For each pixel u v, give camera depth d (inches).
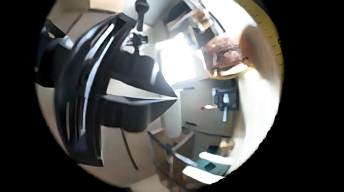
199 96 27.33
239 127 3.51
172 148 15.18
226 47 2.67
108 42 2.61
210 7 4.88
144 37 13.26
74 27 20.91
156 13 55.29
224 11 2.58
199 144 18.77
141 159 24.38
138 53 14.50
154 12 53.87
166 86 2.72
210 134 16.66
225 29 5.09
